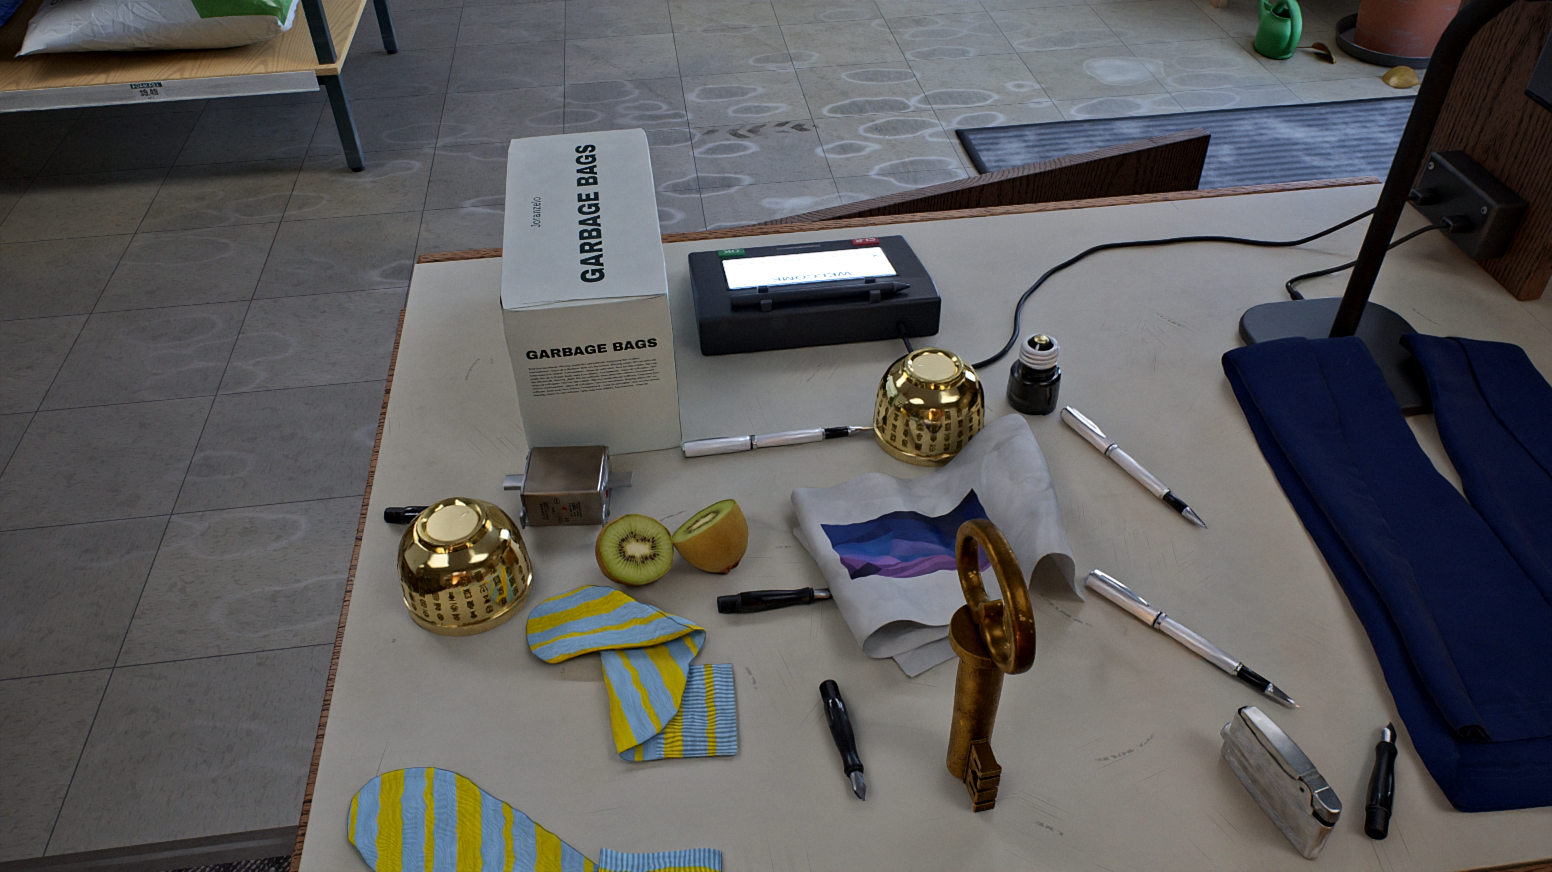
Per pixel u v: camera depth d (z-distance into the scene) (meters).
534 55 3.179
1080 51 3.138
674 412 0.757
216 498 1.858
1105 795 0.575
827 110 2.889
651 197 0.788
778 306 0.844
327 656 1.611
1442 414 0.765
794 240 0.978
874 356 0.853
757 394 0.821
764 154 2.718
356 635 0.661
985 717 0.546
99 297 2.305
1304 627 0.654
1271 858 0.549
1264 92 2.925
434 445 0.785
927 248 0.965
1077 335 0.868
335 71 2.507
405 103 2.961
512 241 0.748
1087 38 3.204
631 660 0.633
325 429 1.983
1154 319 0.882
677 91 2.988
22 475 1.907
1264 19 3.080
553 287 0.706
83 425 2.003
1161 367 0.837
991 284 0.922
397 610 0.675
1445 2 2.916
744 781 0.585
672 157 2.714
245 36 2.513
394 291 2.304
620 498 0.743
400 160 2.725
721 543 0.668
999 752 0.595
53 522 1.822
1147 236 0.973
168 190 2.634
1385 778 0.567
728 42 3.225
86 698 1.564
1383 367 0.813
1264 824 0.562
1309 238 0.951
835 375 0.836
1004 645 0.505
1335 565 0.679
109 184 2.660
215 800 1.442
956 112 2.869
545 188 0.800
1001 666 0.493
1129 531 0.713
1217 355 0.847
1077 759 0.591
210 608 1.681
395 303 2.271
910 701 0.620
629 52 3.184
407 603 0.662
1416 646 0.617
